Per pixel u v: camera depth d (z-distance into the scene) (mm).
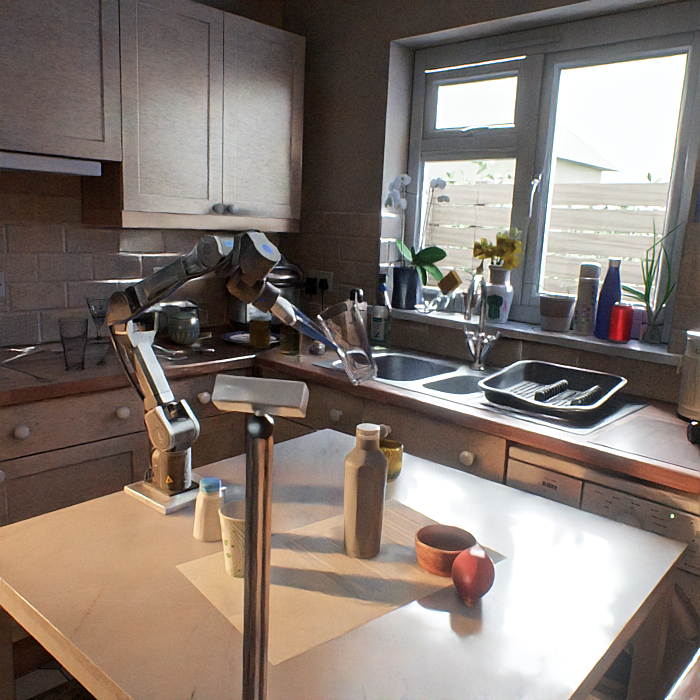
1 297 2240
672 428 1674
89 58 2024
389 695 829
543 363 2072
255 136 2524
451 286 2470
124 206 2181
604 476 1511
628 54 2076
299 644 920
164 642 911
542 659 913
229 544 1069
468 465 1734
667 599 1265
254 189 2562
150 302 1325
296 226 2755
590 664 908
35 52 1910
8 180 2194
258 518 650
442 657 908
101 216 2291
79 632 924
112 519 1268
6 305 2256
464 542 1172
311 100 2836
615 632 984
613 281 2085
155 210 2265
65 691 1905
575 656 923
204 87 2329
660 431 1643
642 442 1548
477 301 2486
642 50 2043
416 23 2418
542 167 2311
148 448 2104
